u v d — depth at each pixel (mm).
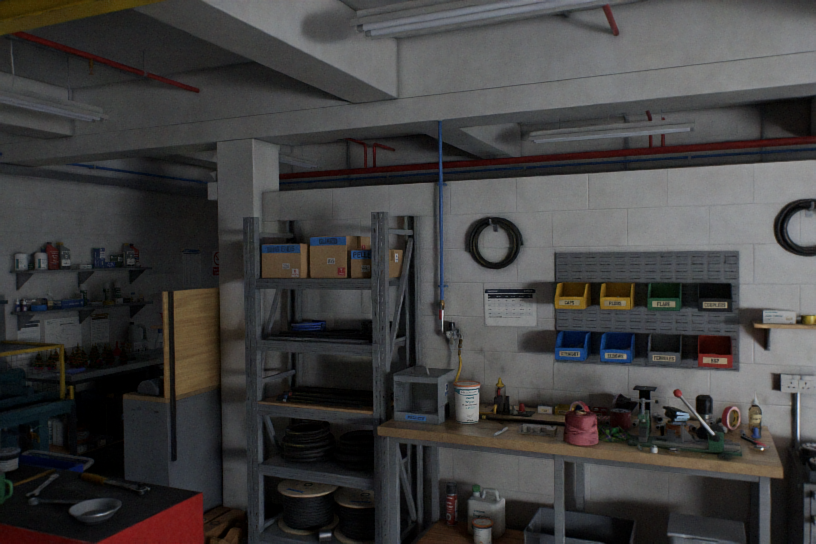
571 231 3748
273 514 4598
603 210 3676
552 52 3679
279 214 4519
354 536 3855
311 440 4025
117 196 6622
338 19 3395
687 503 3541
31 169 5691
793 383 3291
